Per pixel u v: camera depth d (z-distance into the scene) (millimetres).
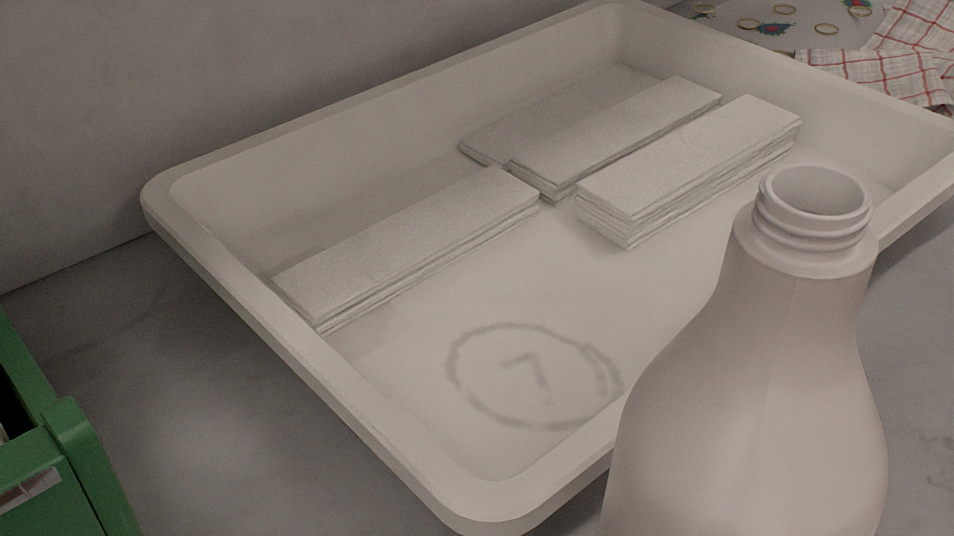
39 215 478
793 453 224
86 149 478
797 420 226
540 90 637
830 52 661
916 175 531
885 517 373
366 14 558
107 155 487
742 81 603
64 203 484
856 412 232
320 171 539
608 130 573
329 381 368
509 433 403
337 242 514
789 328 222
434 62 617
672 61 639
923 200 463
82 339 461
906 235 521
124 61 468
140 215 519
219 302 482
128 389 433
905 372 437
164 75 487
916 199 464
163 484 390
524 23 660
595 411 412
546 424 407
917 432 408
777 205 213
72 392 432
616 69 658
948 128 518
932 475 389
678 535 230
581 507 378
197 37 489
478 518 317
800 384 226
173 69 489
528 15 658
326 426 414
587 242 511
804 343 223
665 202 503
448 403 417
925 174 481
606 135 569
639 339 449
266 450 403
